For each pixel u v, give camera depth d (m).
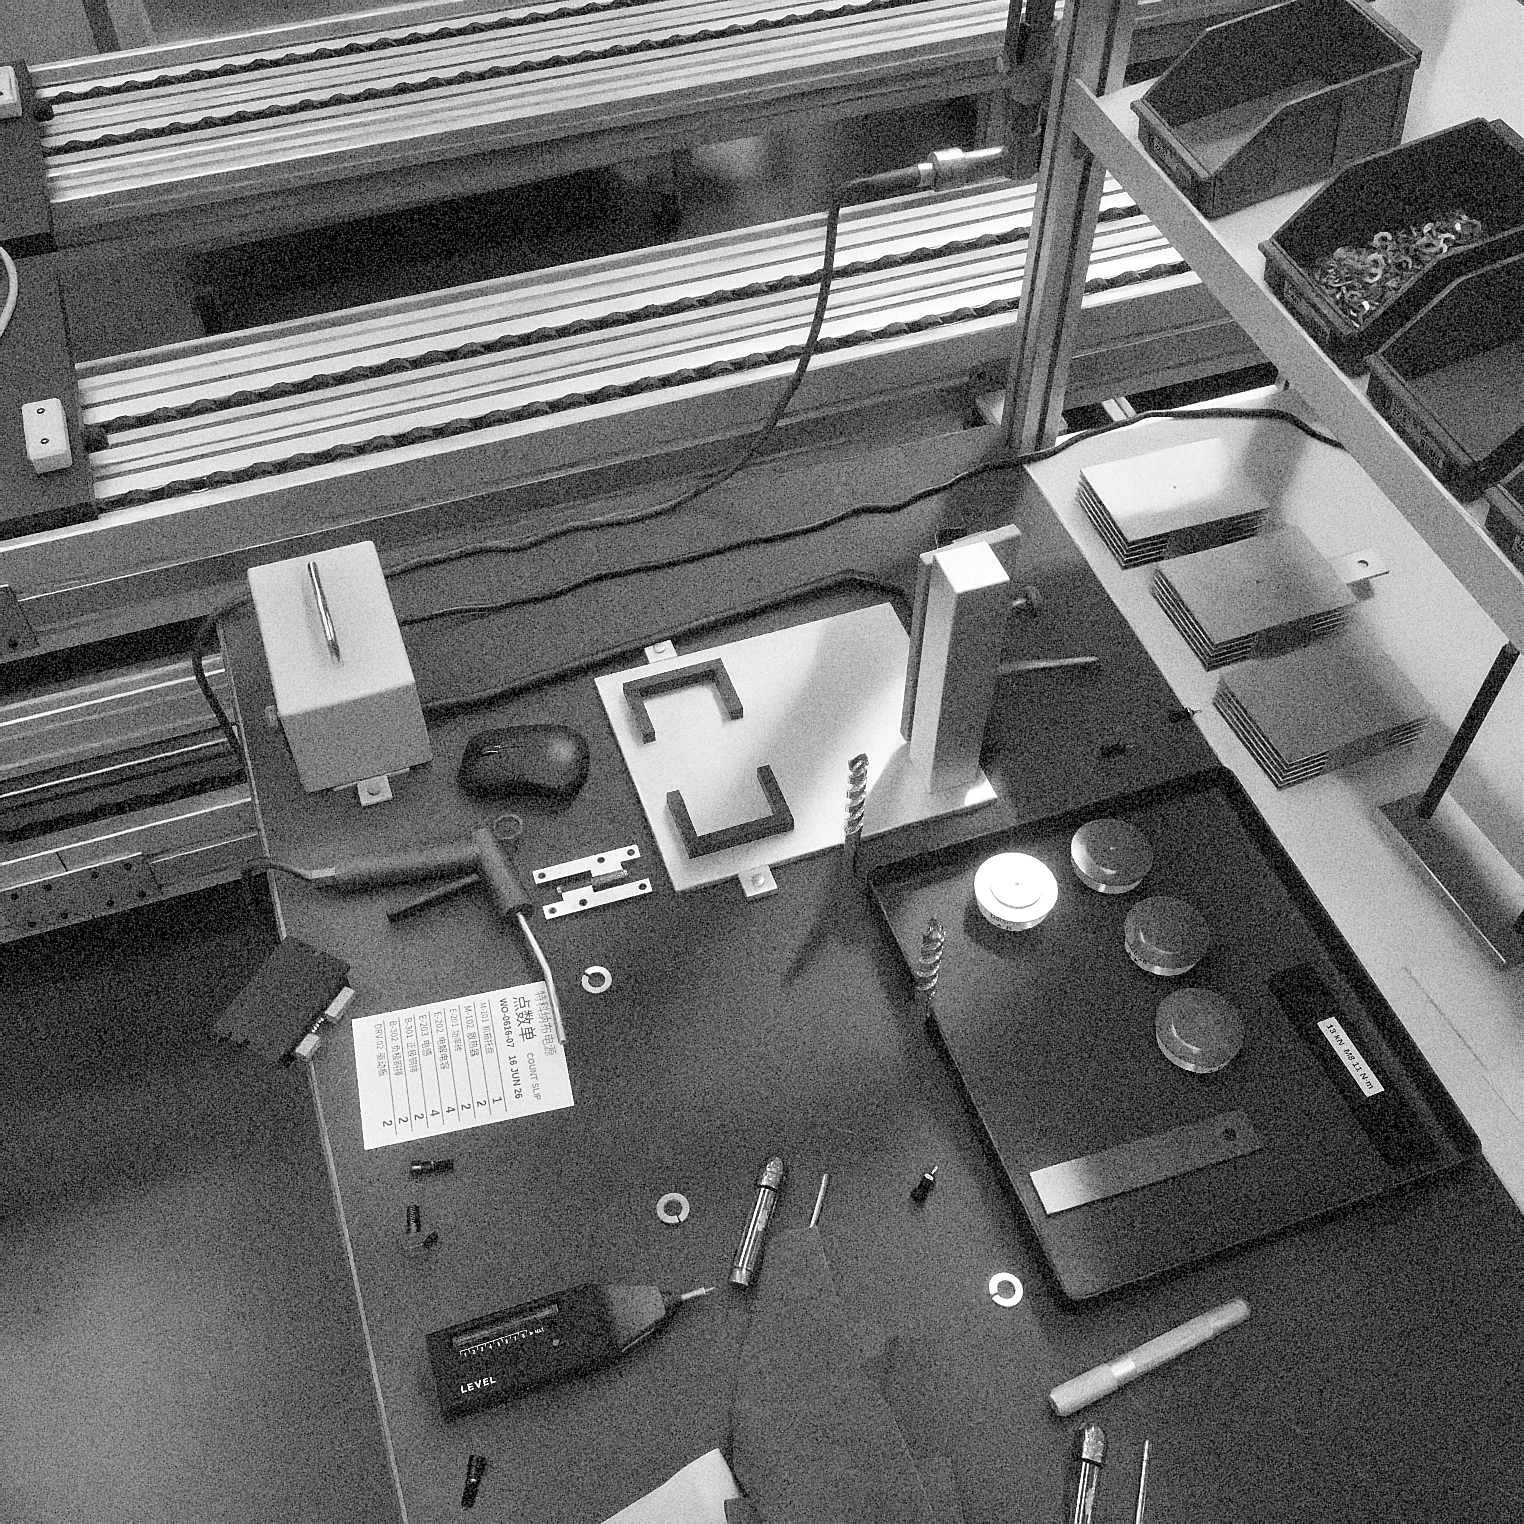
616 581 1.426
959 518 1.477
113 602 1.553
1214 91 1.204
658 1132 1.108
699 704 1.330
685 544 1.455
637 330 1.696
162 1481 1.677
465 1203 1.076
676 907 1.219
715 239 2.478
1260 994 1.172
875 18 2.090
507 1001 1.168
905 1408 0.963
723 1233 1.064
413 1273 1.047
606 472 1.640
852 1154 1.099
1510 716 1.337
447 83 2.004
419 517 1.602
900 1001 1.171
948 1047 1.115
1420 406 0.979
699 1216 1.071
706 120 2.094
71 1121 1.922
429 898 1.201
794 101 2.116
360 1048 1.144
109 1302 1.791
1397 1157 1.082
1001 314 1.718
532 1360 0.989
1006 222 1.817
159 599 1.570
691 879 1.225
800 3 2.114
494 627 1.392
